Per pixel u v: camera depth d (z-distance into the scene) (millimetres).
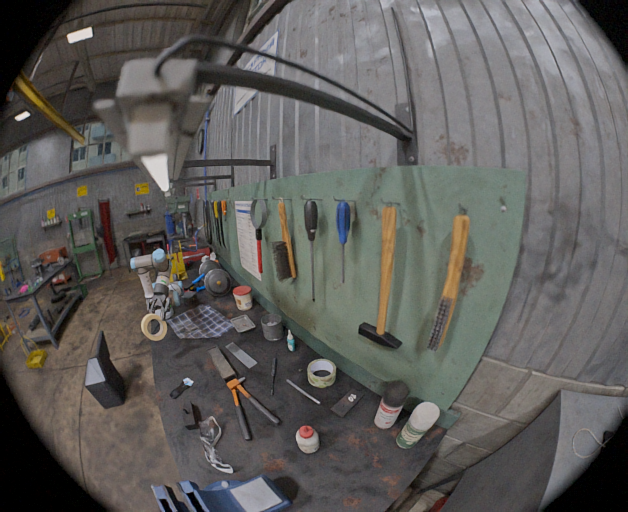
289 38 607
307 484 238
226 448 314
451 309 304
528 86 162
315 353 779
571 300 169
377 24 336
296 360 735
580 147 120
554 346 186
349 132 513
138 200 3885
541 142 187
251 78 149
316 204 542
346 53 442
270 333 841
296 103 645
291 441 379
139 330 1713
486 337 284
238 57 1040
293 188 665
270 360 726
